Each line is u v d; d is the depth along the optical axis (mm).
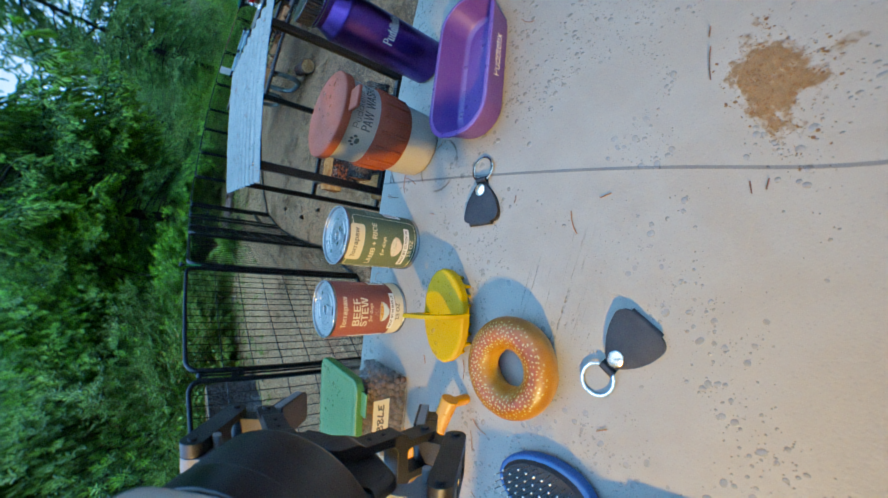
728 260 208
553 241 319
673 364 228
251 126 855
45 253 4265
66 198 4784
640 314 248
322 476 97
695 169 230
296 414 207
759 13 195
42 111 4890
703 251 222
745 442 183
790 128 181
